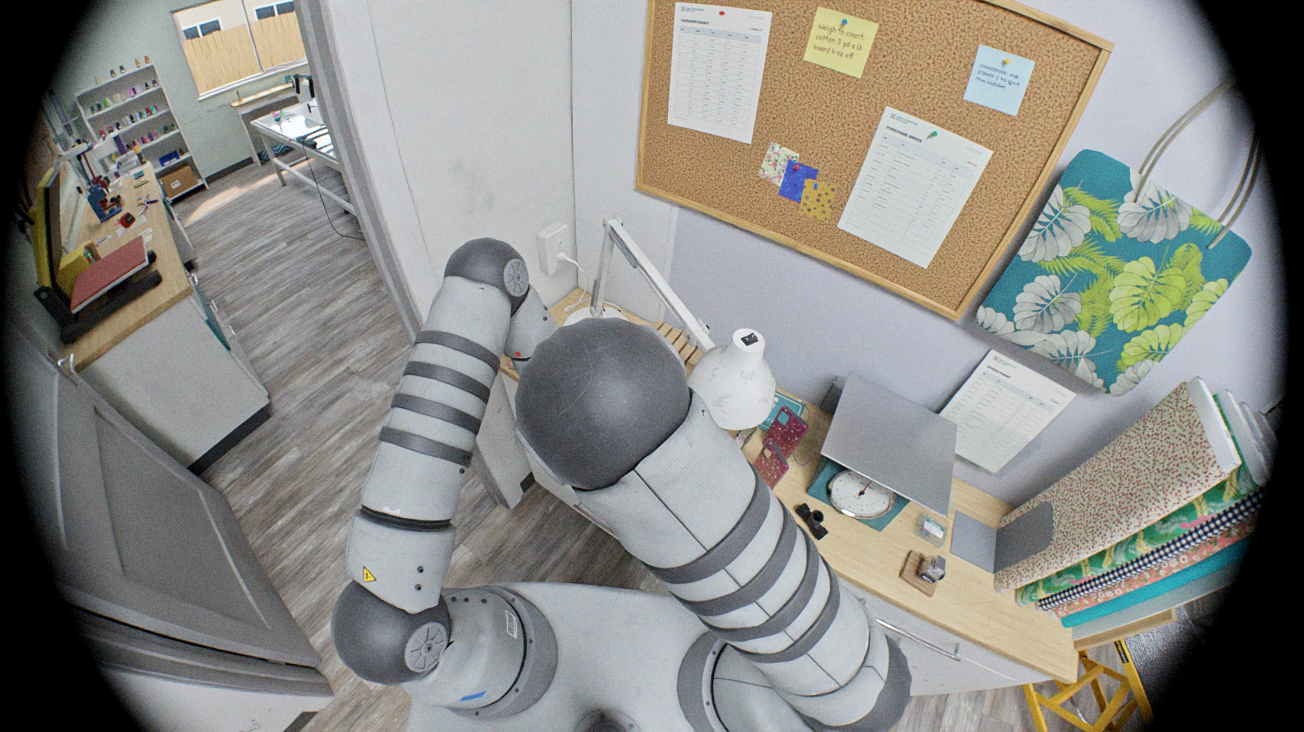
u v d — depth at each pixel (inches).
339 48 17.68
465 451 15.33
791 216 30.72
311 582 49.19
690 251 38.97
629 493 8.09
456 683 13.03
